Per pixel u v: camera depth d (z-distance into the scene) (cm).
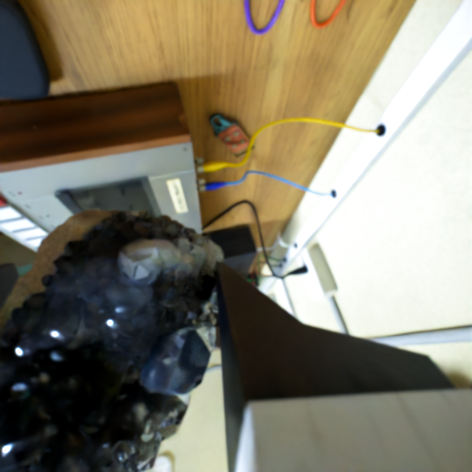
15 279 9.4
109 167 30.1
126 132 28.3
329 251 61.8
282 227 83.0
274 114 40.8
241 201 61.8
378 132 37.4
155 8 25.4
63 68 28.0
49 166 27.9
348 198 50.8
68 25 25.0
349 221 52.0
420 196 35.7
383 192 41.9
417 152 34.8
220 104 36.8
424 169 34.3
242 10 27.3
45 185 30.2
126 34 26.7
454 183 31.1
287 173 56.5
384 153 40.1
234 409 5.3
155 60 29.5
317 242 66.6
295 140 47.5
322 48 33.2
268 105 39.0
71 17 24.5
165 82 32.0
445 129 30.8
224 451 127.2
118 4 24.5
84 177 30.5
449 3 28.1
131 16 25.5
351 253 53.5
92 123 28.6
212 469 124.3
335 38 32.4
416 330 41.2
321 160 55.2
